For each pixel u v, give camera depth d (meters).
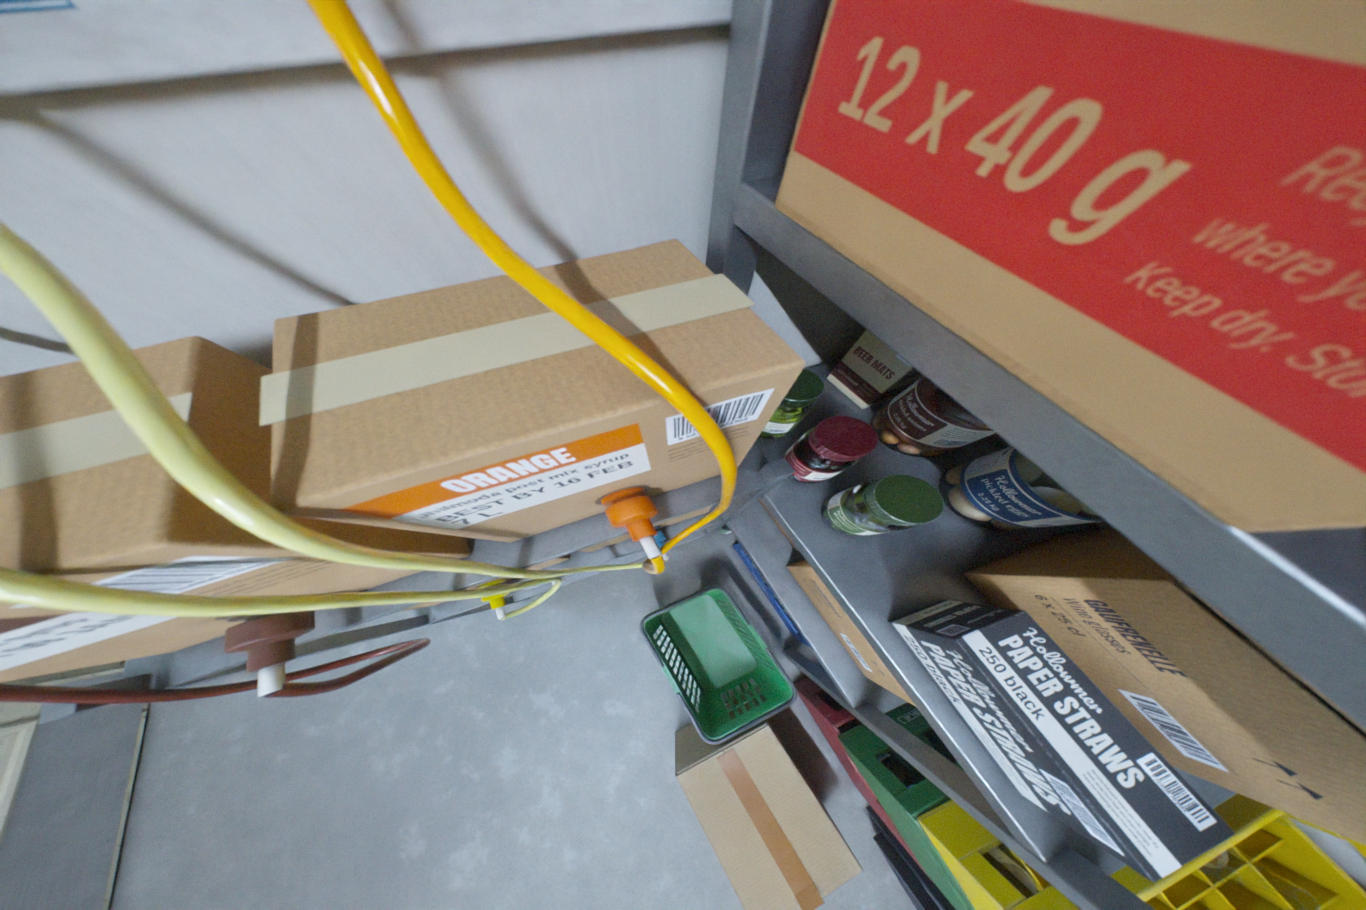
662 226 0.272
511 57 0.164
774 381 0.204
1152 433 0.110
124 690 0.290
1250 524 0.102
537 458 0.194
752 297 0.391
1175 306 0.094
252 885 0.814
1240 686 0.242
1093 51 0.086
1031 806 0.323
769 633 1.070
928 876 0.637
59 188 0.156
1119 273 0.100
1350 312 0.074
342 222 0.202
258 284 0.217
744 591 1.131
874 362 0.482
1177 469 0.109
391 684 1.010
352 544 0.174
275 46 0.134
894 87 0.124
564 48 0.167
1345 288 0.073
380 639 1.069
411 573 0.351
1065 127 0.095
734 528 0.798
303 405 0.180
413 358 0.196
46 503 0.154
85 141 0.146
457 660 1.040
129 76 0.130
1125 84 0.084
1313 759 0.228
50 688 0.261
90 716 0.889
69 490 0.157
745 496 0.511
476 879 0.817
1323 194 0.071
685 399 0.171
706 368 0.191
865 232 0.161
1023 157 0.105
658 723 0.961
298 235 0.200
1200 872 0.416
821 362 0.630
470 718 0.969
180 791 0.897
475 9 0.142
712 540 1.216
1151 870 0.234
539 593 1.026
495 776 0.908
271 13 0.128
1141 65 0.081
